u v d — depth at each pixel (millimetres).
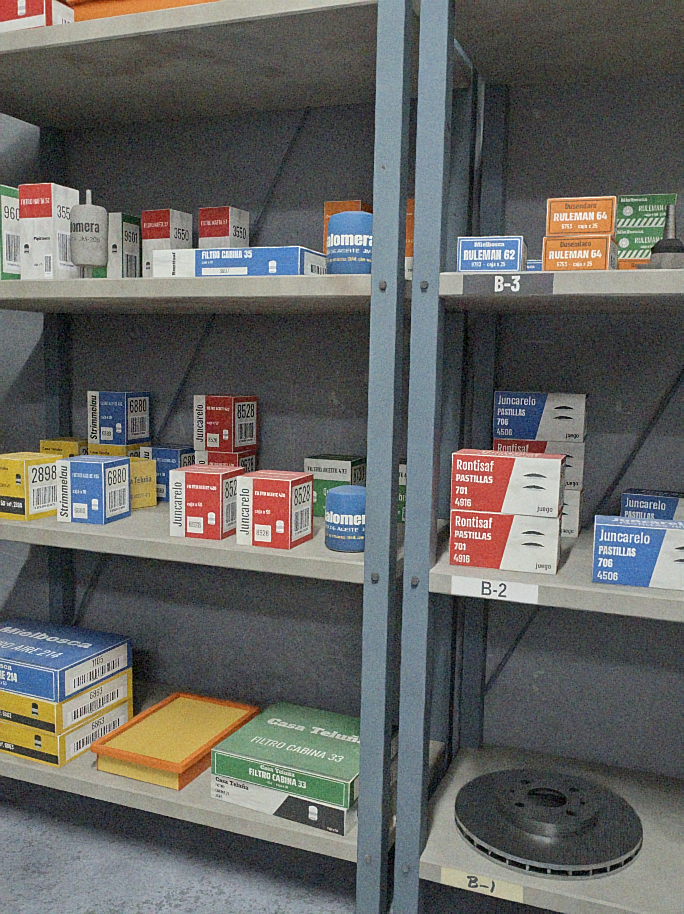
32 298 1308
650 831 1249
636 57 1241
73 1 1246
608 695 1467
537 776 1313
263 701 1716
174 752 1381
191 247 1601
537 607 1461
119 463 1405
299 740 1340
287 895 1308
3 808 1540
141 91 1451
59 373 1752
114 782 1358
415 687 1141
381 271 1099
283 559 1197
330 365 1588
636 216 1250
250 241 1621
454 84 1379
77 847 1424
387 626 1149
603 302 1115
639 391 1397
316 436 1614
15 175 1801
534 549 1115
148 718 1511
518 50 1223
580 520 1377
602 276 1005
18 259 1394
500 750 1499
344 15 1111
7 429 1880
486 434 1440
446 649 1506
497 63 1278
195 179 1649
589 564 1172
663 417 1388
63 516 1386
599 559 1069
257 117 1590
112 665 1506
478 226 1464
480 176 1454
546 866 1126
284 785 1256
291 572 1194
